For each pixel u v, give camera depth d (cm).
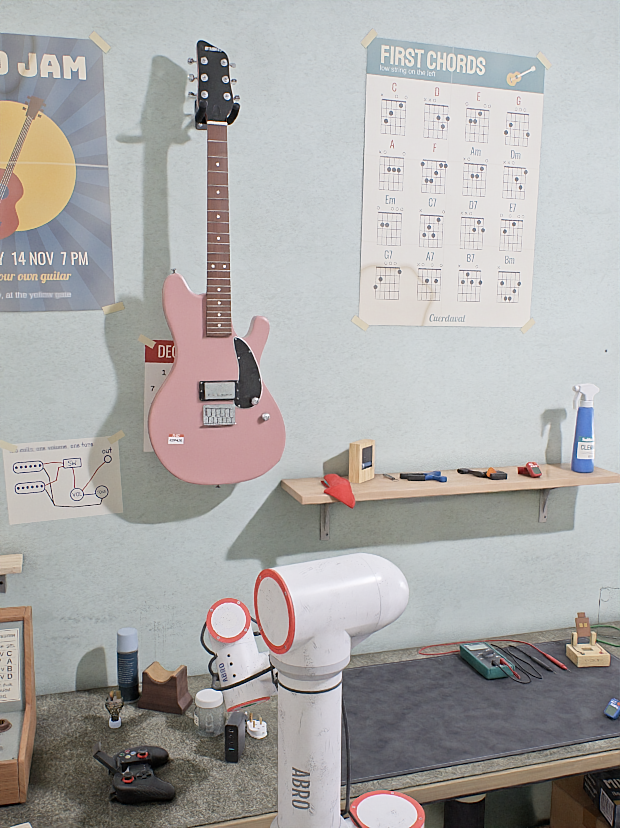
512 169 214.9
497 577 231.9
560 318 225.9
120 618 200.9
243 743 172.8
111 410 193.0
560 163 219.1
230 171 193.3
